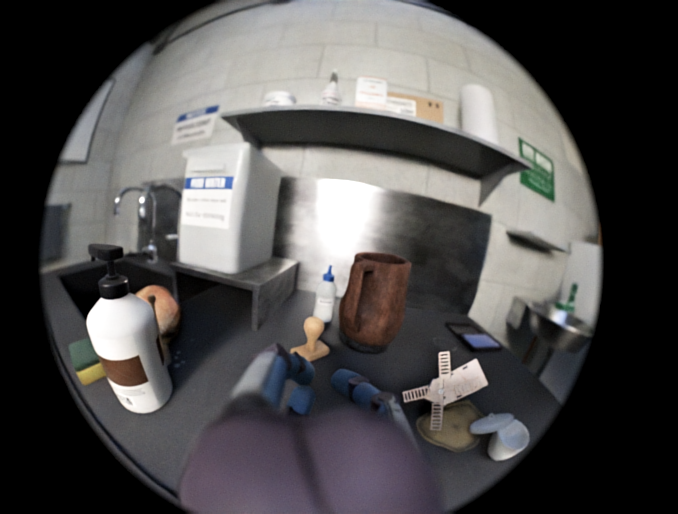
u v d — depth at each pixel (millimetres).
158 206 665
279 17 427
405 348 350
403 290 308
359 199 544
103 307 104
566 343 211
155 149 637
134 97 606
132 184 695
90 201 632
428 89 442
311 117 392
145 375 125
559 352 368
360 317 301
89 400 80
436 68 411
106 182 719
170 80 558
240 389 57
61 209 392
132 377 112
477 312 553
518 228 474
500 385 216
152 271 551
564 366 307
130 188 455
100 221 746
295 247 600
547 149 365
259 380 63
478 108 317
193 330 303
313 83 501
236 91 540
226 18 437
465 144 341
